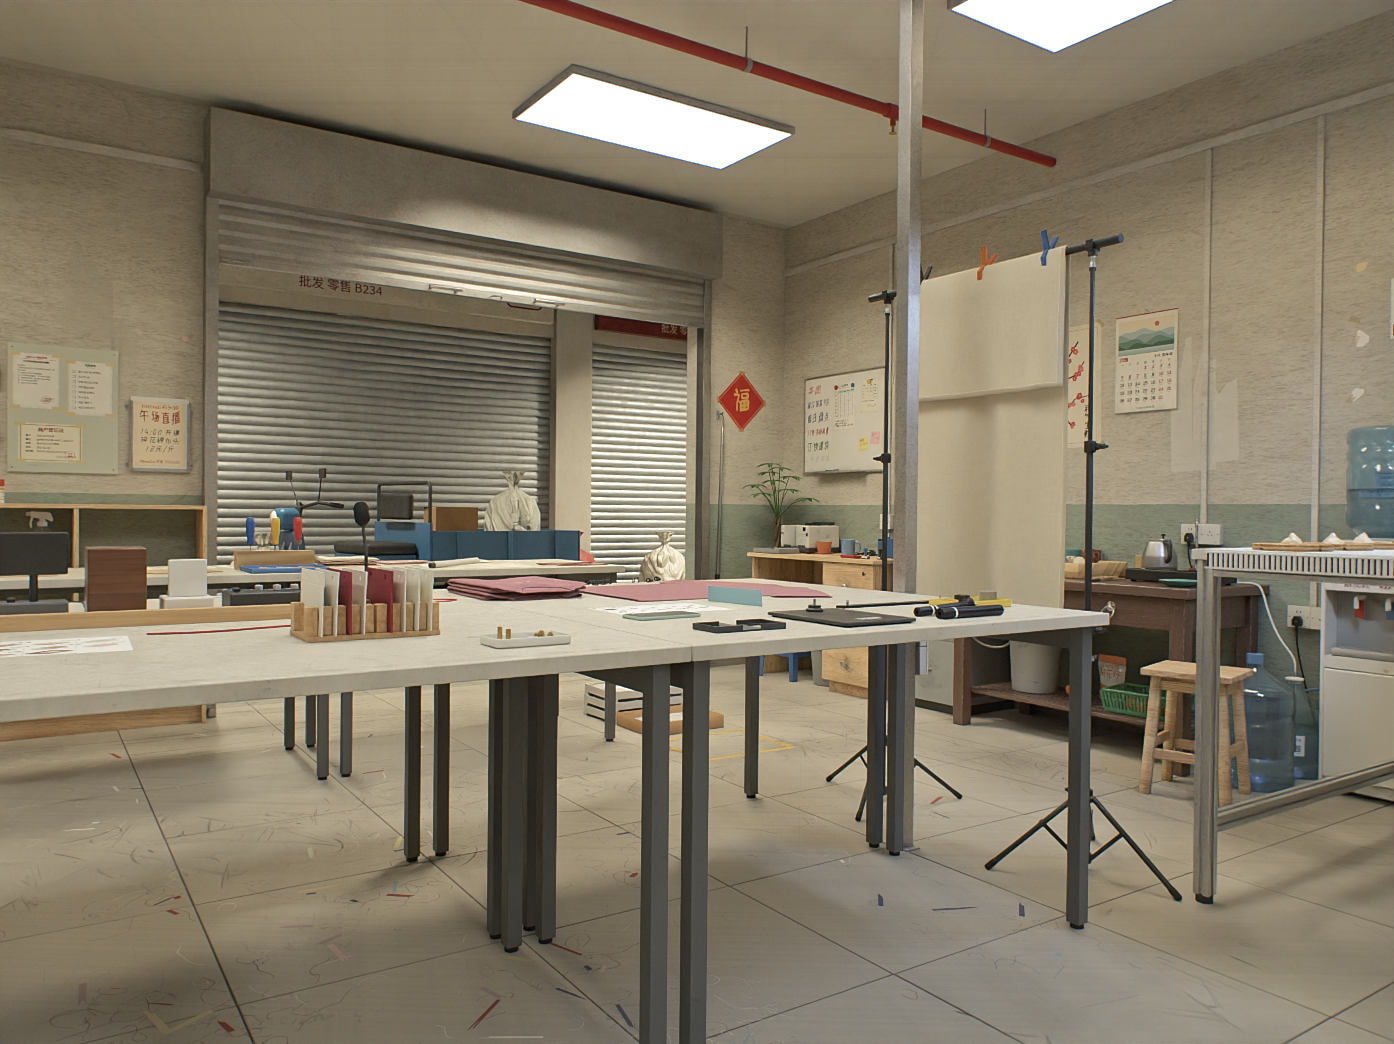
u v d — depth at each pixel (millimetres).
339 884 2652
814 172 5624
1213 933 2397
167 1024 1925
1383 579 2241
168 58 4279
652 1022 1739
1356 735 3542
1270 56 4130
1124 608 4048
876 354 6027
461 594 2712
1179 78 4373
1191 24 3894
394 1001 2024
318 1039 1876
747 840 3043
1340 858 2936
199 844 2958
